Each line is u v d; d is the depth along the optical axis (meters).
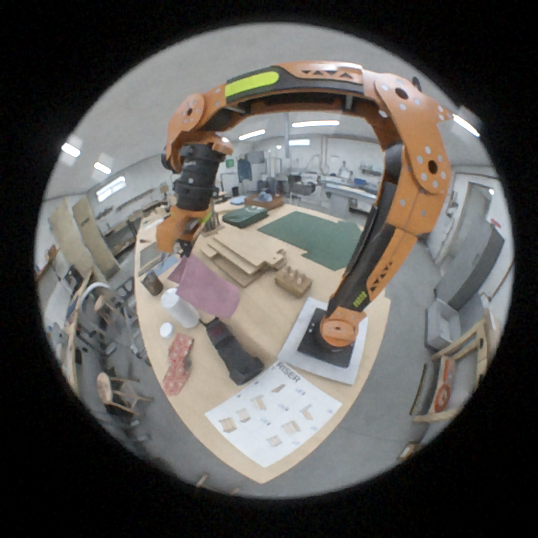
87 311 0.627
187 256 0.233
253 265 0.493
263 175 4.997
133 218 2.388
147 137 1.045
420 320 0.963
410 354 0.720
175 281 0.247
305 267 0.548
